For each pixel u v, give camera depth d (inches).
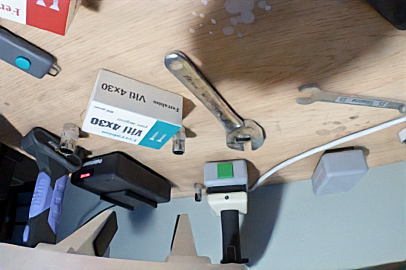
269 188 22.72
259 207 22.22
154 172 19.36
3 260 2.90
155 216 25.34
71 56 9.28
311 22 8.22
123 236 25.48
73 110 12.31
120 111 9.69
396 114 13.11
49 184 13.26
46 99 11.45
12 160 69.01
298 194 21.53
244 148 16.21
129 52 9.30
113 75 10.07
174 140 13.28
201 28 8.49
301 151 16.81
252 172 19.74
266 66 10.09
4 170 65.69
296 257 19.17
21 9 5.63
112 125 10.52
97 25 8.17
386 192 18.84
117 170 15.31
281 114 13.03
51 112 12.38
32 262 2.96
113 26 8.25
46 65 9.01
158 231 24.44
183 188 22.66
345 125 14.06
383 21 7.97
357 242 18.00
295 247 19.57
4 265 2.82
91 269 2.99
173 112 10.88
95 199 29.06
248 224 21.85
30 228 11.87
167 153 16.60
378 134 15.07
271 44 9.11
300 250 19.32
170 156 16.99
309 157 17.69
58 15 5.93
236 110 12.67
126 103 9.83
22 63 8.65
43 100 11.51
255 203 22.52
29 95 11.12
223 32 8.65
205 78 10.66
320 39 8.85
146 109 10.21
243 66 10.09
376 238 17.58
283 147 16.23
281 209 21.46
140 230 25.16
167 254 23.01
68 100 11.60
